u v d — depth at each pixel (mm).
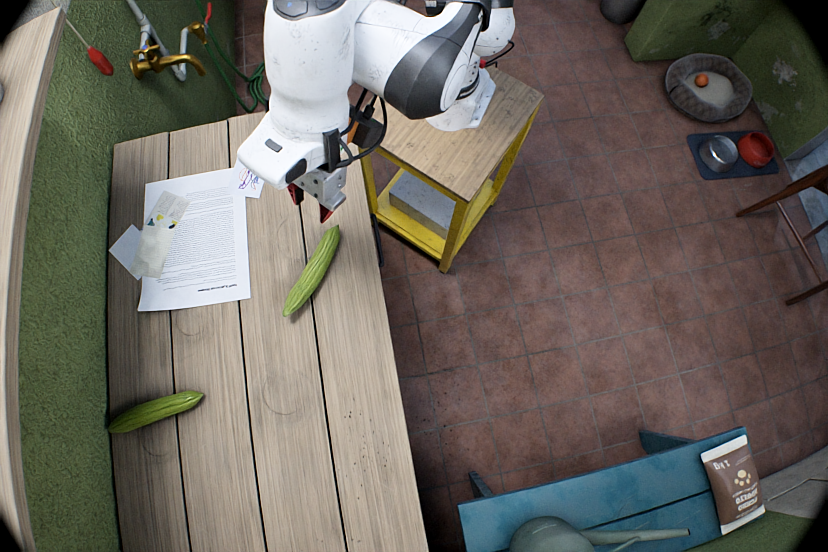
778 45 1665
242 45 1966
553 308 1626
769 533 931
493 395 1539
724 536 1024
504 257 1681
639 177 1783
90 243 741
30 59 430
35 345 565
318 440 689
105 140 828
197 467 674
